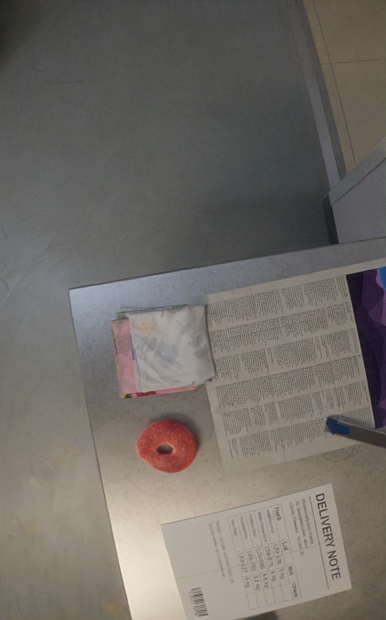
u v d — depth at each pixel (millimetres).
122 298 854
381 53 1747
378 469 845
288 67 1744
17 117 1737
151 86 1740
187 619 834
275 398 848
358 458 845
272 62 1744
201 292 854
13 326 1712
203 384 849
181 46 1746
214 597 835
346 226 1538
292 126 1736
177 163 1731
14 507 1690
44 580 1681
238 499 843
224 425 846
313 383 849
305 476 844
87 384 849
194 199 1726
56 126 1735
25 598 1678
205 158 1731
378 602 836
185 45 1746
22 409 1702
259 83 1741
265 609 834
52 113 1737
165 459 823
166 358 833
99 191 1727
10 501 1691
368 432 835
